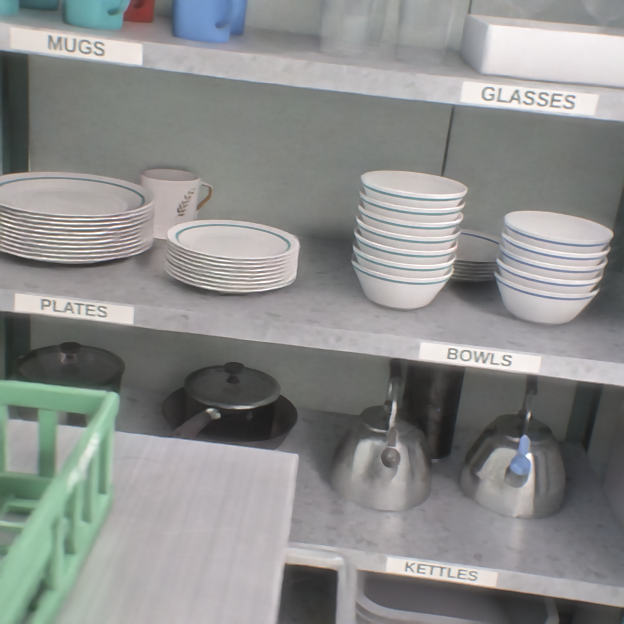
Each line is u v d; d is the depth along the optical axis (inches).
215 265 50.64
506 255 51.55
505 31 44.94
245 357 68.89
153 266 55.25
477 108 61.57
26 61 62.33
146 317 49.22
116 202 57.24
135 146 63.98
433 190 53.36
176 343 68.87
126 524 24.90
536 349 48.94
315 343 49.09
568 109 44.11
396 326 49.99
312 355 68.48
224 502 26.35
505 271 51.78
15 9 48.50
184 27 47.10
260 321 48.87
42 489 25.11
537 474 57.85
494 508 58.52
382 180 53.29
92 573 22.87
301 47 50.70
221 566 23.61
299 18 60.38
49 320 68.91
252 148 63.47
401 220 49.04
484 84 43.96
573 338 51.09
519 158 62.52
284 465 28.62
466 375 68.20
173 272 52.51
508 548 55.23
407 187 53.75
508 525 57.56
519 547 55.46
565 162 62.41
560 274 50.01
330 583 72.01
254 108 62.53
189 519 25.40
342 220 64.78
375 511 57.37
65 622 21.19
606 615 65.26
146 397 68.70
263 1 60.17
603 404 68.26
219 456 28.73
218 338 68.51
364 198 50.45
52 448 24.70
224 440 61.66
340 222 64.84
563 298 50.39
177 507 25.88
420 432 58.57
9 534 24.03
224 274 50.39
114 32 46.68
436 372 61.48
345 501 58.08
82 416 56.98
